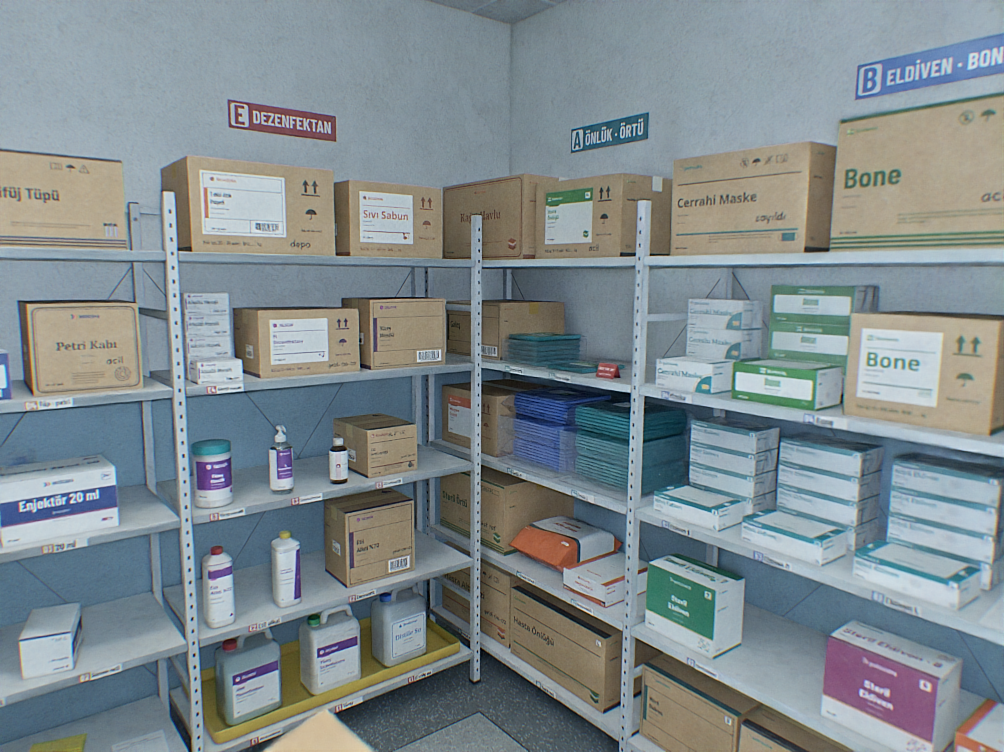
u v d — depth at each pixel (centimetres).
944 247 151.9
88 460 204.1
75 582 232.7
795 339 192.7
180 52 234.2
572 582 246.7
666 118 253.2
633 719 238.4
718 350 209.6
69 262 221.6
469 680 284.7
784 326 194.8
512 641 278.5
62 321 186.6
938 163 151.5
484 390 291.5
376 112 279.5
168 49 231.9
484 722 258.8
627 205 221.6
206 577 217.7
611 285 280.0
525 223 253.9
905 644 172.1
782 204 178.0
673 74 249.4
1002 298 178.1
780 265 190.9
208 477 213.6
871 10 196.8
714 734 206.7
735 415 240.6
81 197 186.9
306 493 231.0
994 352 144.8
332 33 265.0
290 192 219.8
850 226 167.1
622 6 264.7
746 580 242.4
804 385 175.0
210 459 213.1
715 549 247.4
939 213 152.1
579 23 282.3
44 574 226.9
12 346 215.0
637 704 246.8
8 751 219.9
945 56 183.2
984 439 144.4
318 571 262.9
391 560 258.0
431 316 255.4
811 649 210.2
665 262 201.0
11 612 222.5
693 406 253.8
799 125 215.4
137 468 240.4
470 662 283.6
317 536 284.5
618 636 241.4
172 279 197.2
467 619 303.5
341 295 279.2
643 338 211.3
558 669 257.8
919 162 154.4
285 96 257.0
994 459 182.1
